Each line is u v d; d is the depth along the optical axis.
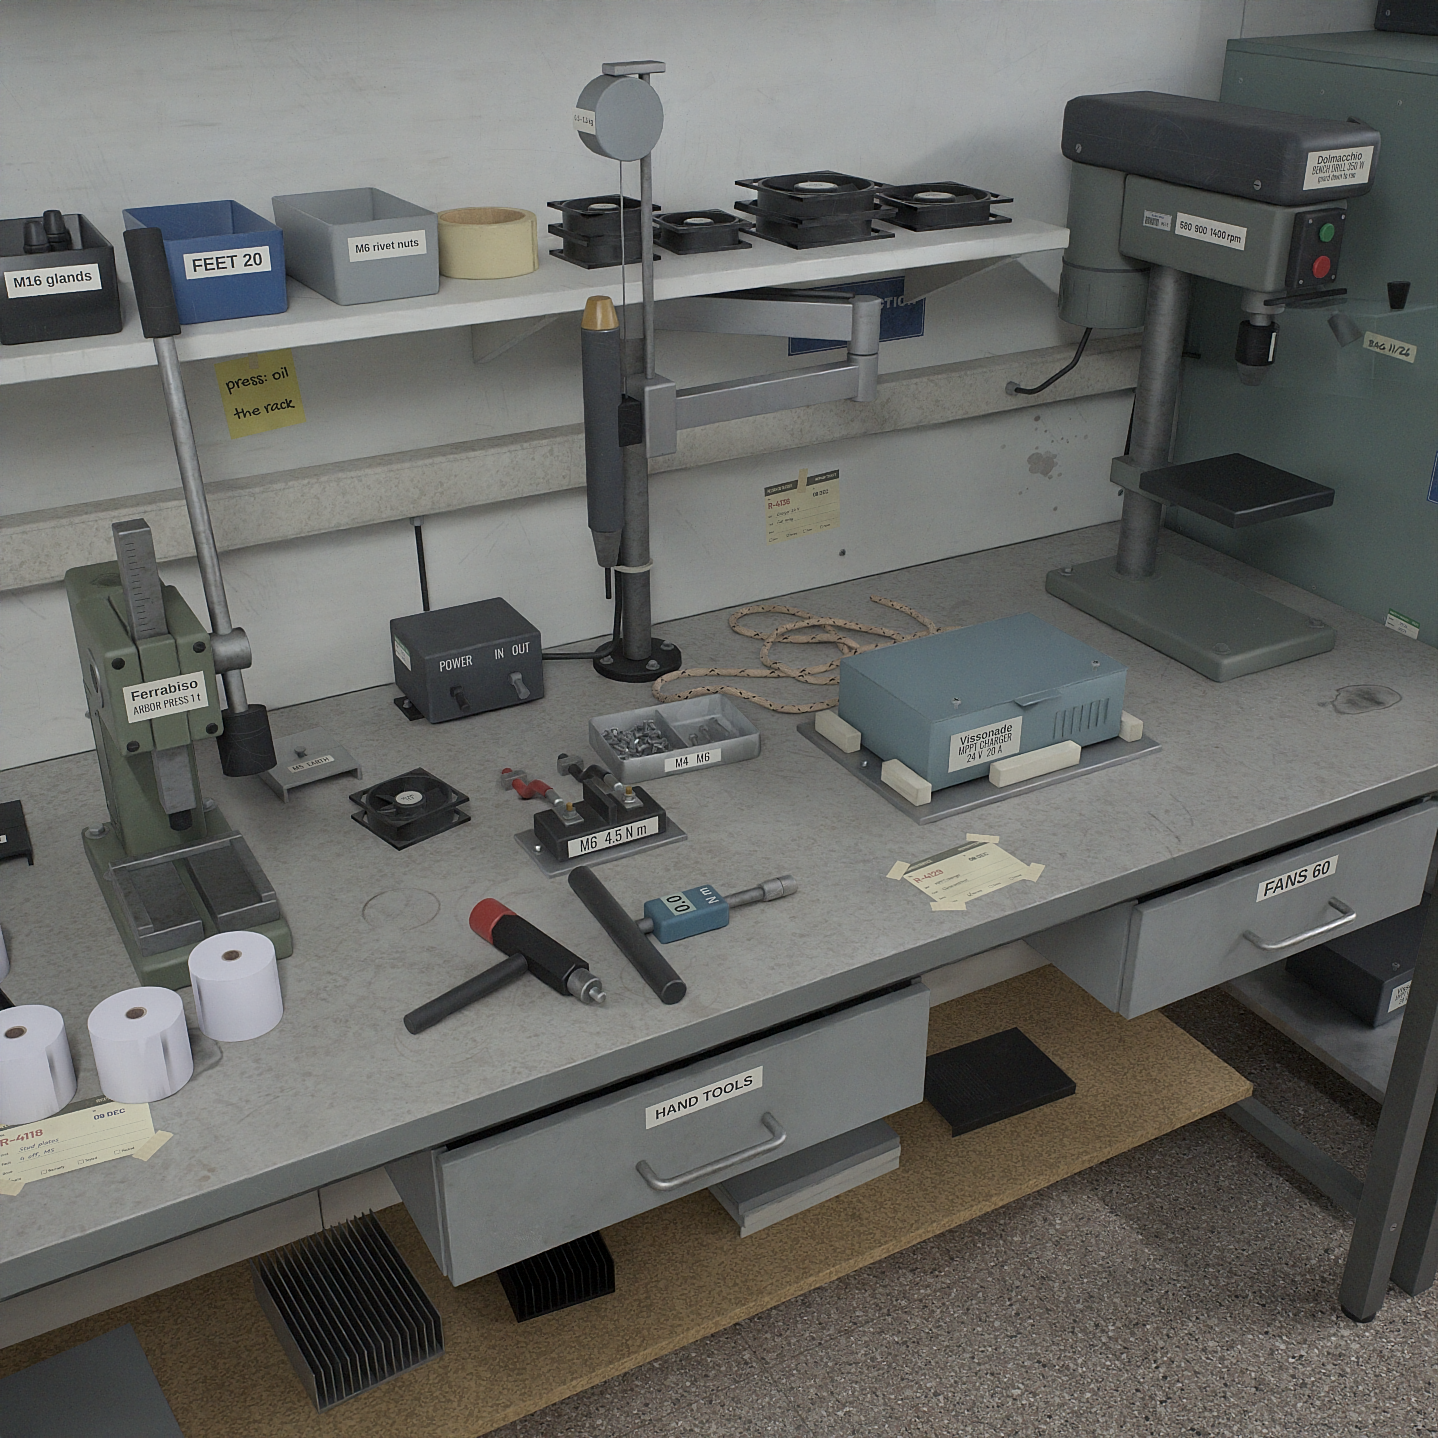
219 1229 2.027
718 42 1.720
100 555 1.575
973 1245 2.306
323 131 1.561
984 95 1.905
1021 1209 2.367
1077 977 1.684
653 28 1.680
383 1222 2.068
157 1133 1.181
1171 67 2.021
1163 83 2.024
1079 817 1.575
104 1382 1.828
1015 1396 2.079
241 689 1.352
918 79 1.854
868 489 2.050
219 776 1.644
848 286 1.917
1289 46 1.945
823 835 1.546
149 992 1.234
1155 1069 2.332
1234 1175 2.429
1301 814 1.585
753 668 1.865
